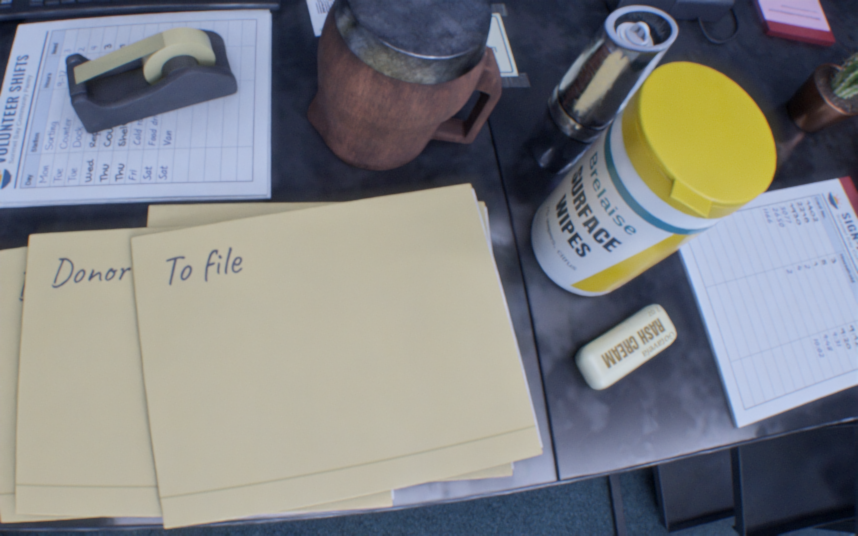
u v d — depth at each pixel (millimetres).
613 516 1445
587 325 520
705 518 1401
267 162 554
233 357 479
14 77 577
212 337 483
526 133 583
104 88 547
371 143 508
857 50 654
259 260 506
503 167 569
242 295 496
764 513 1093
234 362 477
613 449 483
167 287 496
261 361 478
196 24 601
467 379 478
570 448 484
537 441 462
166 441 455
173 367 474
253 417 463
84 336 486
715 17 638
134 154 549
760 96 617
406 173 563
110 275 504
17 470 447
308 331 487
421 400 471
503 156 573
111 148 551
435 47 402
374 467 453
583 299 528
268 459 453
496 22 629
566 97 477
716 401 498
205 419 462
